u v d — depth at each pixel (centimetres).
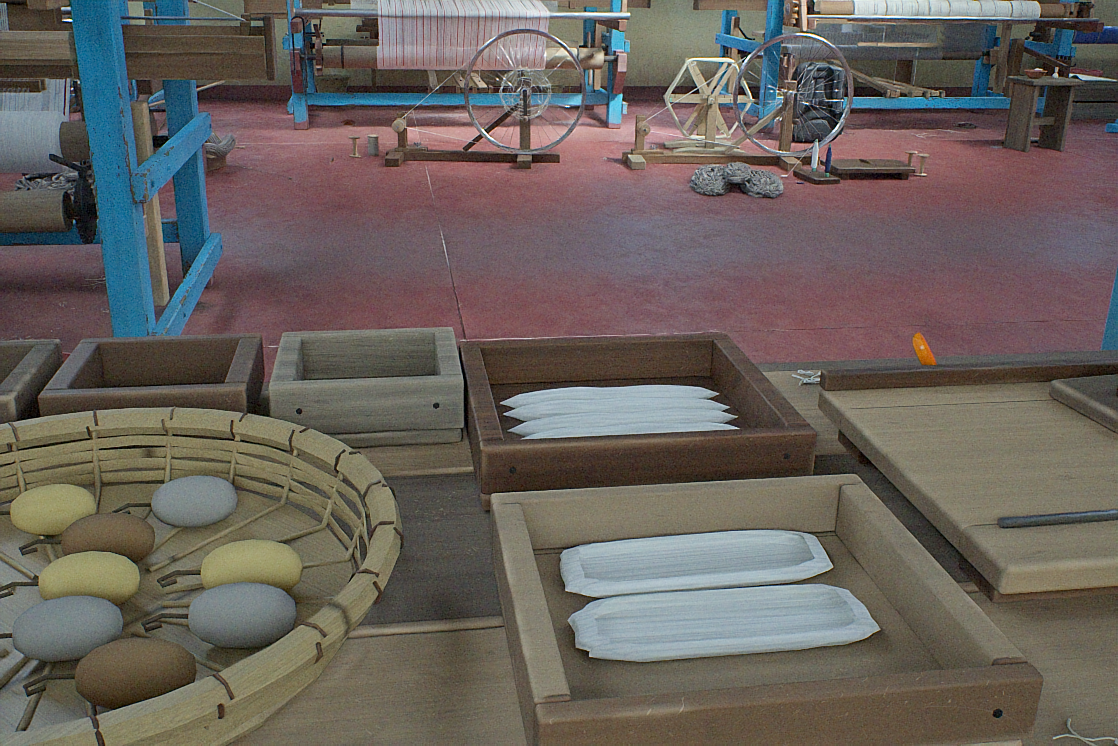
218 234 356.3
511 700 51.6
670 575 60.1
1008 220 474.4
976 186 546.9
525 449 67.9
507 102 696.4
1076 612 59.5
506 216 463.4
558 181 538.7
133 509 67.2
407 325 323.9
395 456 76.5
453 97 690.1
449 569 62.6
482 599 59.7
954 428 73.9
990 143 682.1
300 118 678.2
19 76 269.0
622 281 372.7
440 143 641.9
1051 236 447.5
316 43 649.6
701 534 63.1
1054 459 69.5
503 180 538.5
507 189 517.6
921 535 67.4
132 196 249.8
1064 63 705.8
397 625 57.3
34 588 58.8
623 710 44.1
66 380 75.4
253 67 275.8
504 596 55.5
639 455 69.3
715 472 70.6
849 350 310.3
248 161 574.5
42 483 68.7
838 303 353.2
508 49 660.0
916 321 336.9
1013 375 81.8
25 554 59.2
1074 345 318.1
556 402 78.9
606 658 52.5
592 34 780.2
